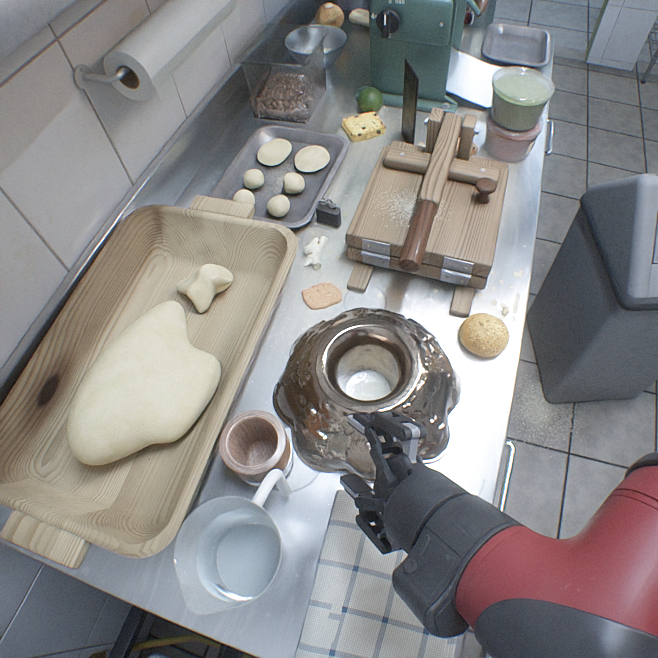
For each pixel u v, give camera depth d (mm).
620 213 1050
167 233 790
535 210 868
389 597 549
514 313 754
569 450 1504
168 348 649
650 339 1201
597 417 1556
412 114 888
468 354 721
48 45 573
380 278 799
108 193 758
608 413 1560
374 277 801
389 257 760
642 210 972
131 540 511
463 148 830
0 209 572
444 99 1017
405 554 575
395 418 456
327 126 1017
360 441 592
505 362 711
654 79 2586
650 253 995
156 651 1250
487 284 785
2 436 584
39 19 279
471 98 1016
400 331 639
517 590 287
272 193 913
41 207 634
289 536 597
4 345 628
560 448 1509
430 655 513
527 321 1761
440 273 761
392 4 849
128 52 612
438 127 810
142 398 602
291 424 670
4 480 566
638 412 1555
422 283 791
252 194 875
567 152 2249
